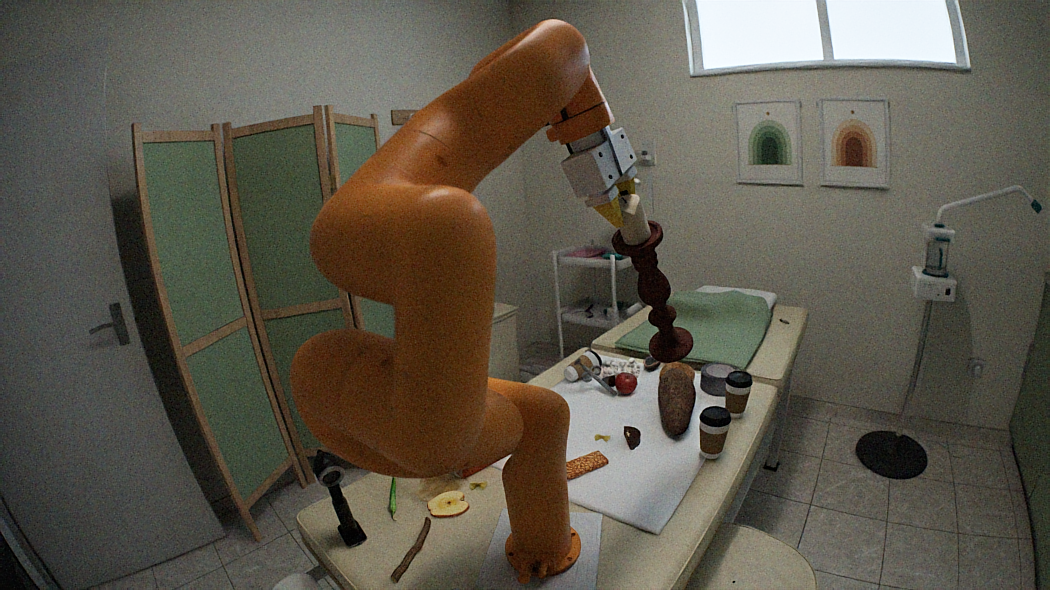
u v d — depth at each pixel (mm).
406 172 299
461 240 255
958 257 1392
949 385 1507
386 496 805
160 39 1126
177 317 1180
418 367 245
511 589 569
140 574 1048
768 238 1985
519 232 2917
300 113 1689
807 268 1892
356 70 1860
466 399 275
